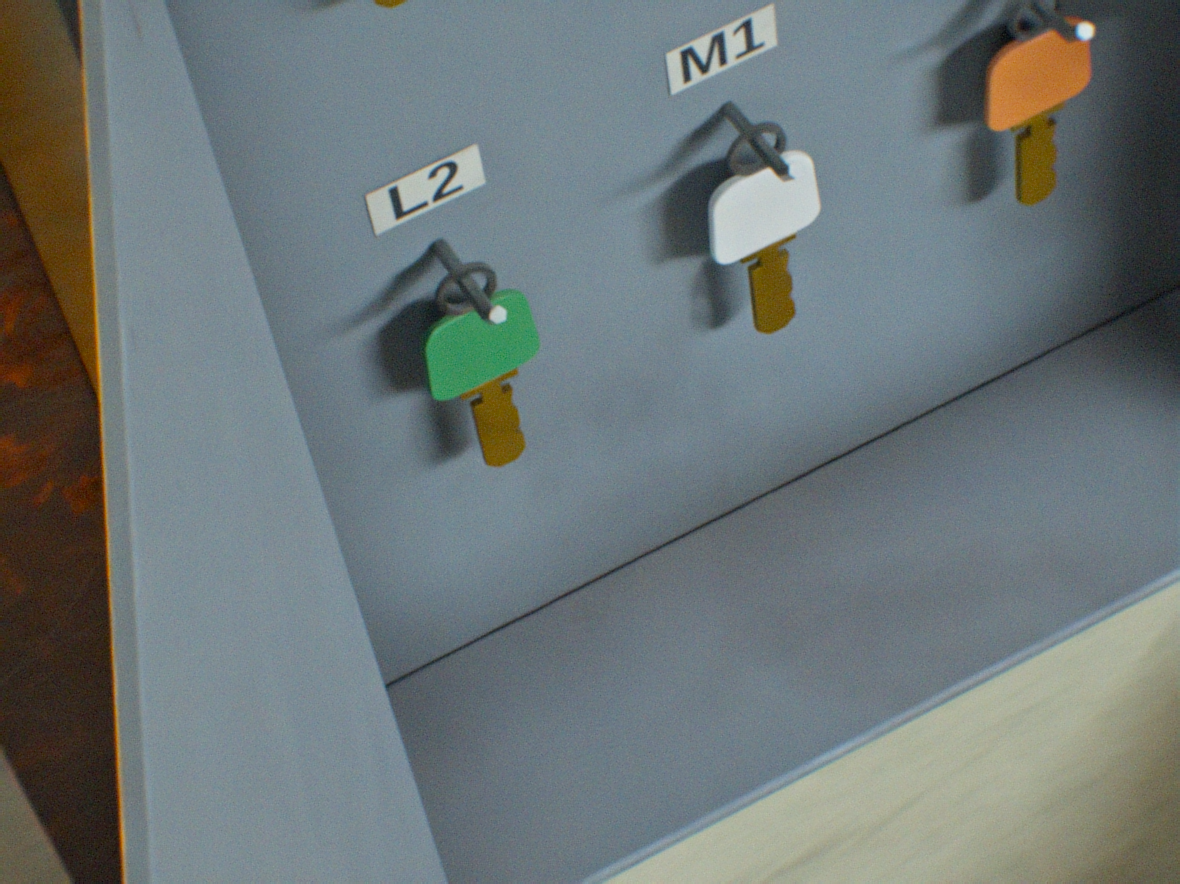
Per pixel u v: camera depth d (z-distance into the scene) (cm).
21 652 54.7
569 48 55.2
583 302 60.7
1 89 50.4
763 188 58.7
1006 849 89.5
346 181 54.9
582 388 62.7
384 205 55.8
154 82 38.3
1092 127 64.6
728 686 65.9
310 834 40.8
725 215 58.8
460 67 54.2
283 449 45.3
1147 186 67.1
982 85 61.8
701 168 59.4
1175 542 66.7
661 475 66.3
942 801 85.3
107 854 60.5
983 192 64.4
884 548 67.5
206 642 34.6
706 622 66.9
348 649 49.6
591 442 64.2
